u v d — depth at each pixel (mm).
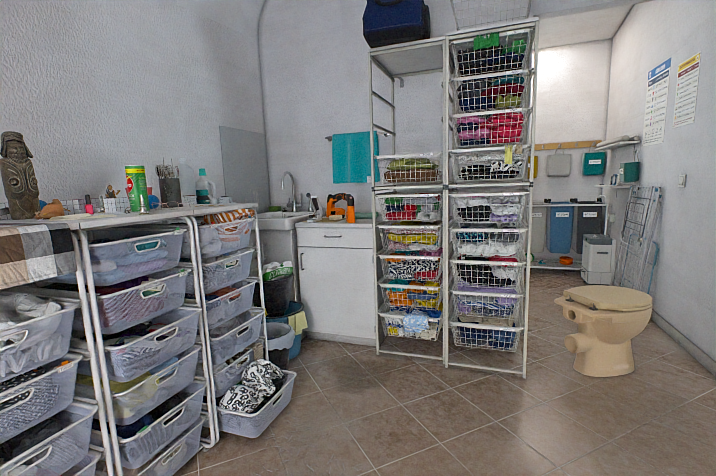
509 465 1458
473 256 2042
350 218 2422
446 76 1969
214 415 1584
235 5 2702
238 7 2735
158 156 2141
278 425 1754
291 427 1736
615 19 3605
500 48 1878
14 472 944
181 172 2048
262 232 2614
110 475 1149
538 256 4570
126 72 1944
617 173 3717
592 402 1838
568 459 1477
